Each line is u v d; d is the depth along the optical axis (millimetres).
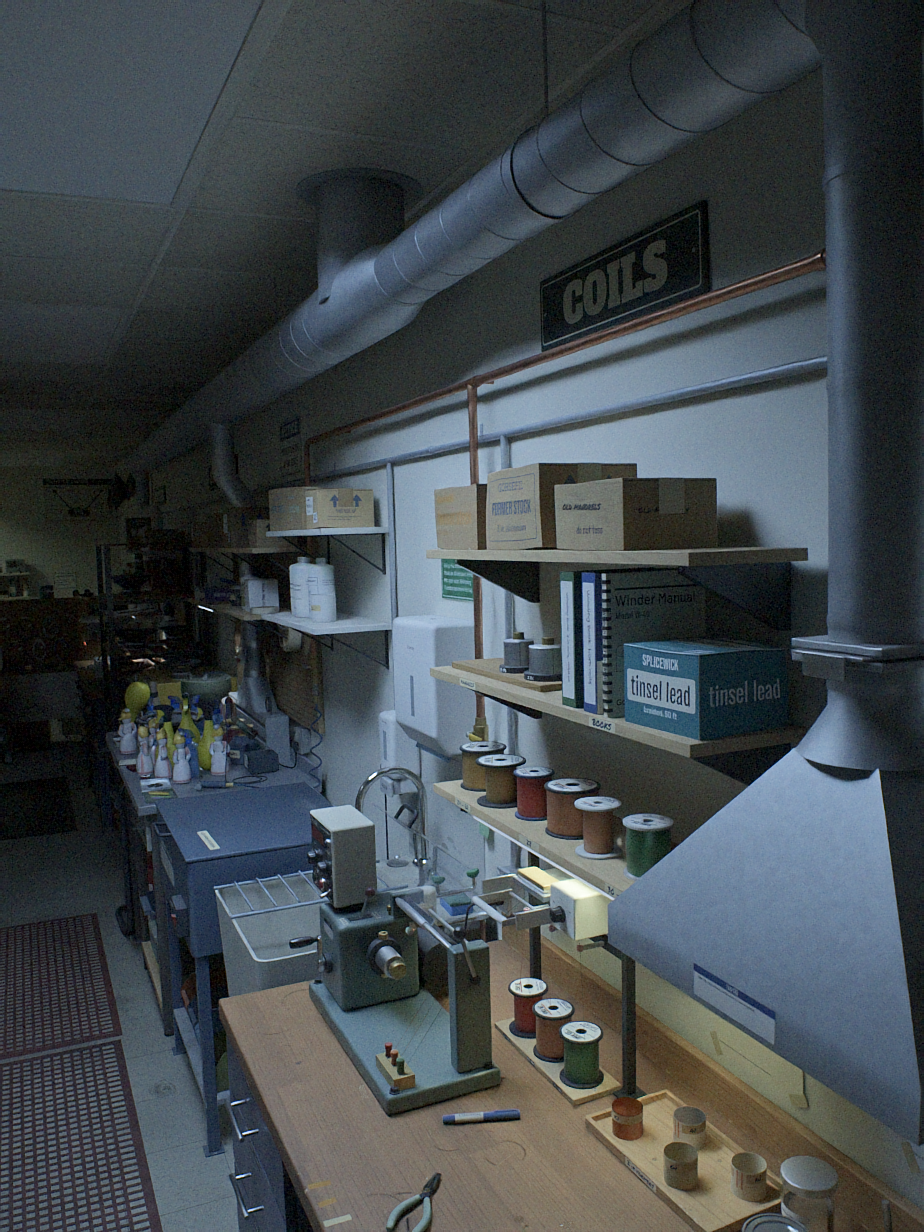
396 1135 1598
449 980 1727
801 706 1453
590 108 1382
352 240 2411
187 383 5530
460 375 2486
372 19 1663
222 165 2308
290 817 3217
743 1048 1609
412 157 2298
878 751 1006
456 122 2106
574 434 1999
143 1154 2902
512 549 1771
